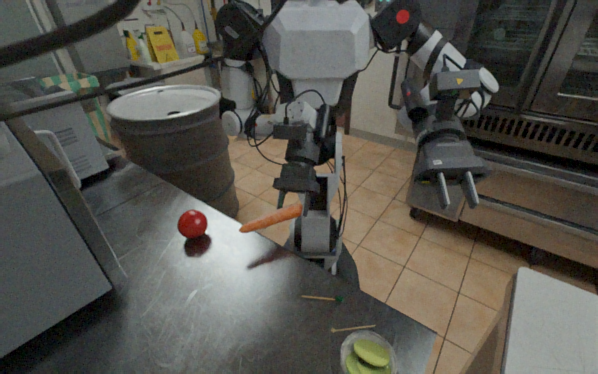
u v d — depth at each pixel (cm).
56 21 265.0
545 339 48.0
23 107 77.6
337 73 76.7
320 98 82.3
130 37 314.2
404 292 158.9
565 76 124.1
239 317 56.1
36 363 49.8
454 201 176.7
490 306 151.2
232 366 48.9
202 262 67.6
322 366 48.7
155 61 319.2
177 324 55.2
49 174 43.6
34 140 52.5
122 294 60.8
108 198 89.0
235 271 65.3
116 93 267.1
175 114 158.0
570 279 164.1
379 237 193.9
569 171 138.0
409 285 162.5
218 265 66.8
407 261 177.1
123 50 298.7
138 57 324.9
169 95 186.0
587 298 54.1
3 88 90.1
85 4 262.4
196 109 156.0
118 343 52.4
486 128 160.6
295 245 108.6
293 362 49.3
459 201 175.3
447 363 128.8
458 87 46.3
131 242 73.3
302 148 71.7
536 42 124.4
